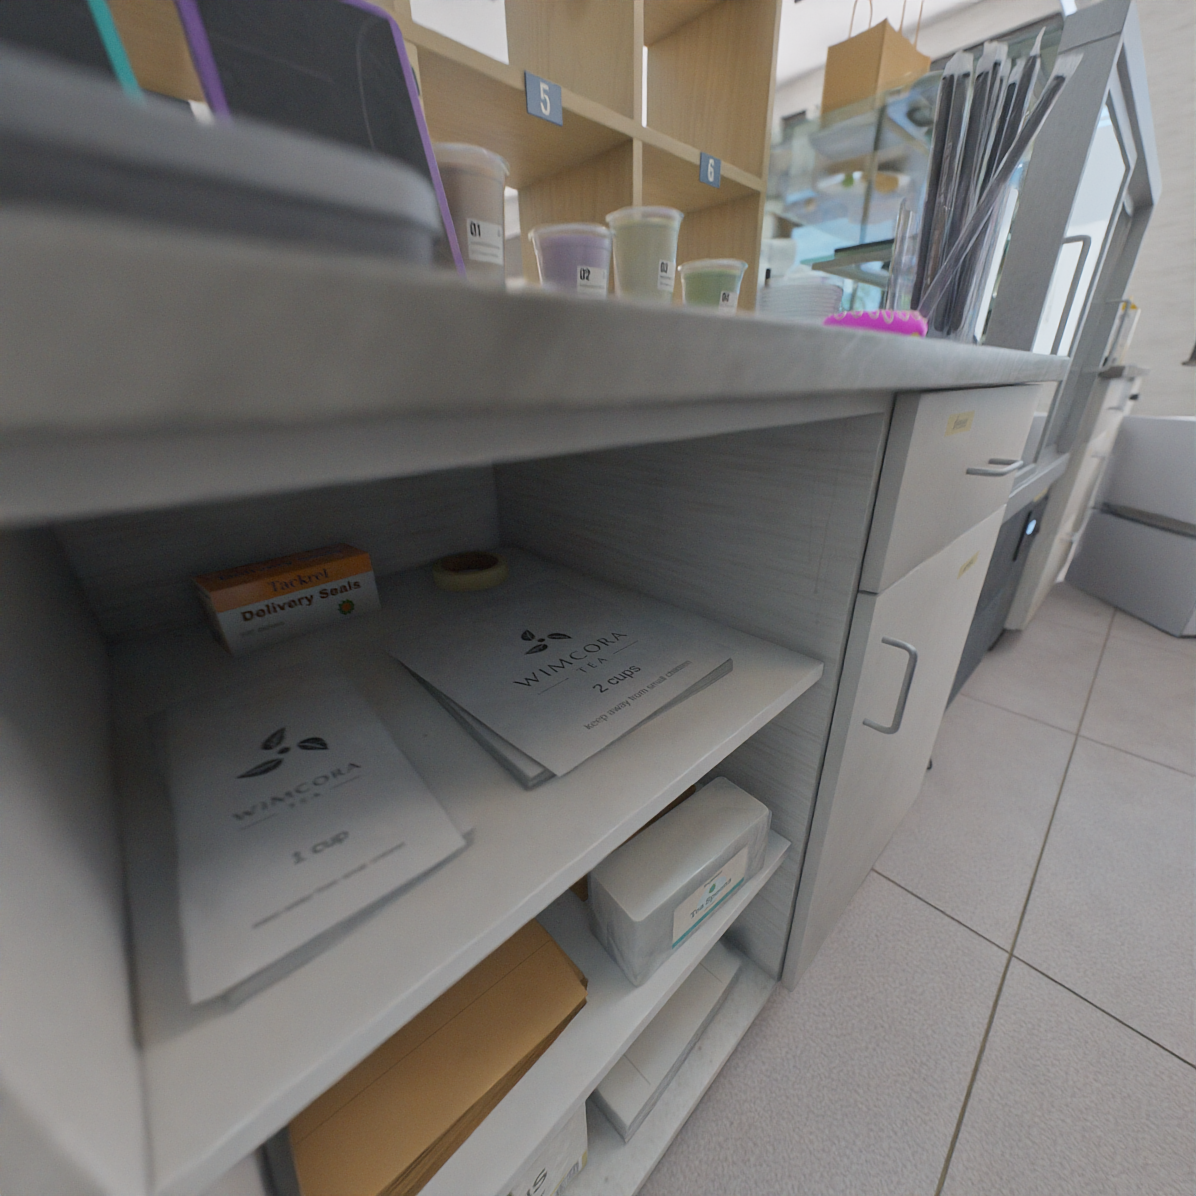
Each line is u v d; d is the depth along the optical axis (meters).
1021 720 1.421
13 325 0.073
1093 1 2.720
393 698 0.457
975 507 0.644
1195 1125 0.652
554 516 0.767
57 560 0.474
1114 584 2.112
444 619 0.575
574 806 0.339
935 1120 0.659
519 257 6.527
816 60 3.557
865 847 0.784
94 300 0.077
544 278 0.553
